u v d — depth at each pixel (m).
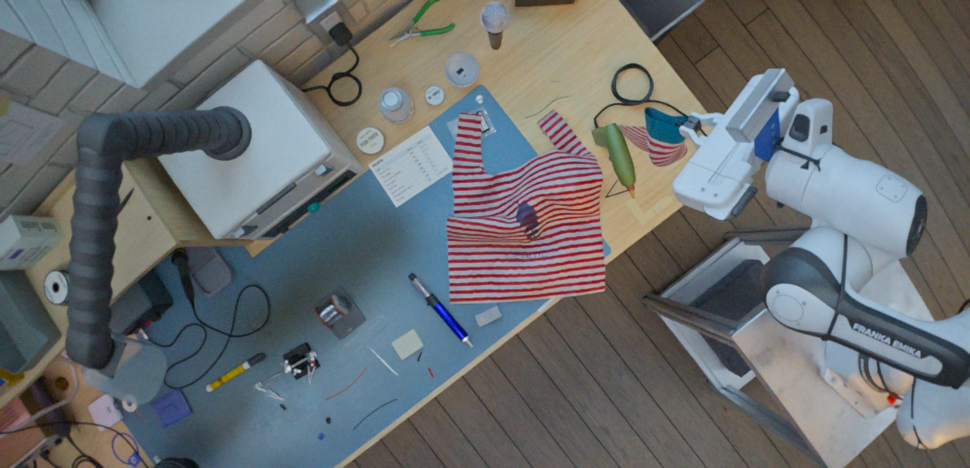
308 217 1.248
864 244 0.692
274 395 1.139
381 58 1.257
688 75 2.065
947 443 2.047
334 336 1.244
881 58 2.071
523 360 2.044
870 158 2.064
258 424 1.239
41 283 0.915
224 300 1.244
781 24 2.071
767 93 0.658
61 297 0.871
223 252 1.245
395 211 1.249
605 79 1.259
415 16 1.250
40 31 0.668
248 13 0.947
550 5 1.255
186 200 1.073
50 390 1.239
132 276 0.917
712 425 2.044
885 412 1.234
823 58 2.070
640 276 2.052
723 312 1.801
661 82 1.259
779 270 0.685
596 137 1.218
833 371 1.224
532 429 2.040
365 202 1.249
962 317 0.597
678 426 2.043
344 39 1.079
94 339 0.709
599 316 2.049
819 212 0.700
